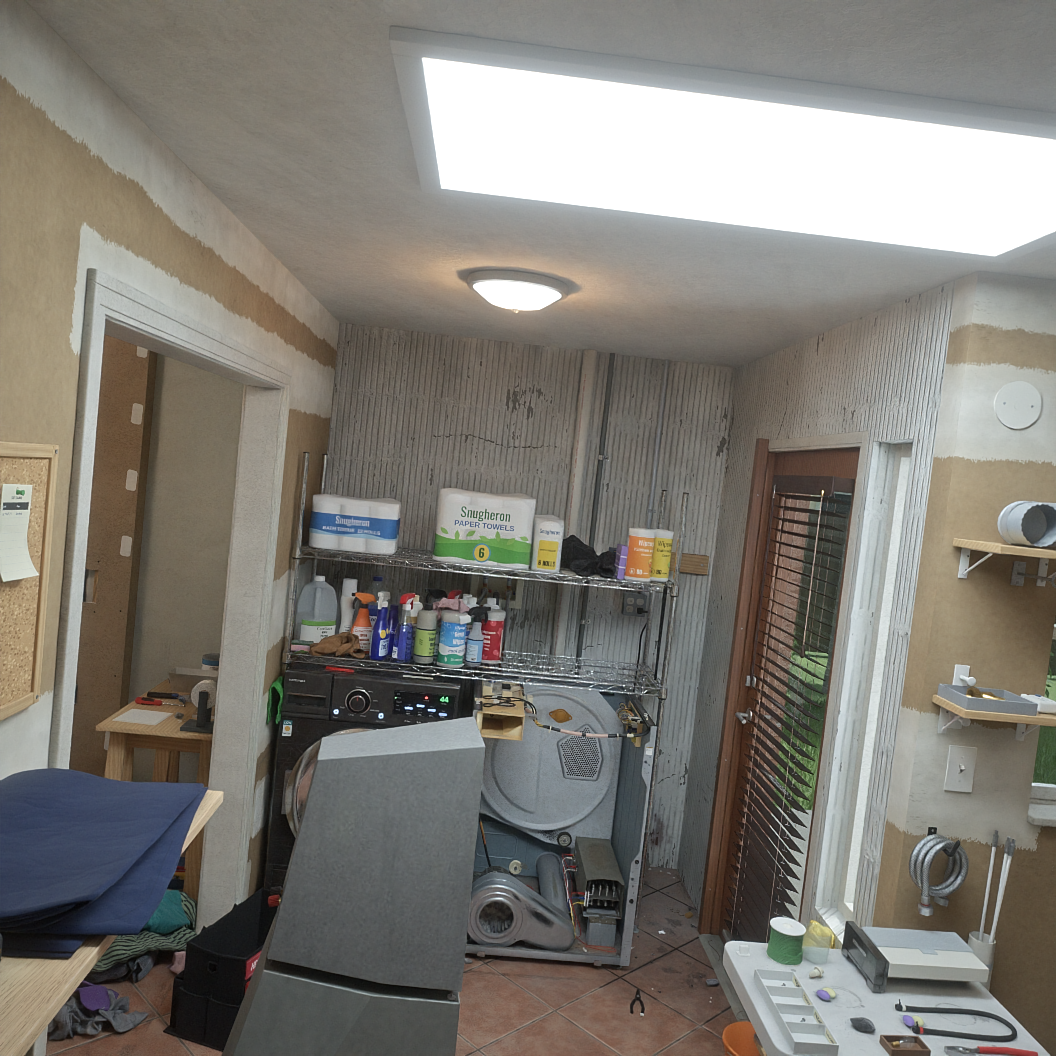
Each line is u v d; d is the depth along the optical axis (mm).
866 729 2679
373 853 1808
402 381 4202
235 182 2108
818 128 1438
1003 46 1147
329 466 4209
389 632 3676
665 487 4287
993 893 2274
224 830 3233
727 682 3743
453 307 3458
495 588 4274
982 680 2240
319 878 1800
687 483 4291
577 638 4310
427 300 3368
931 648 2230
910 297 2523
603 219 2089
